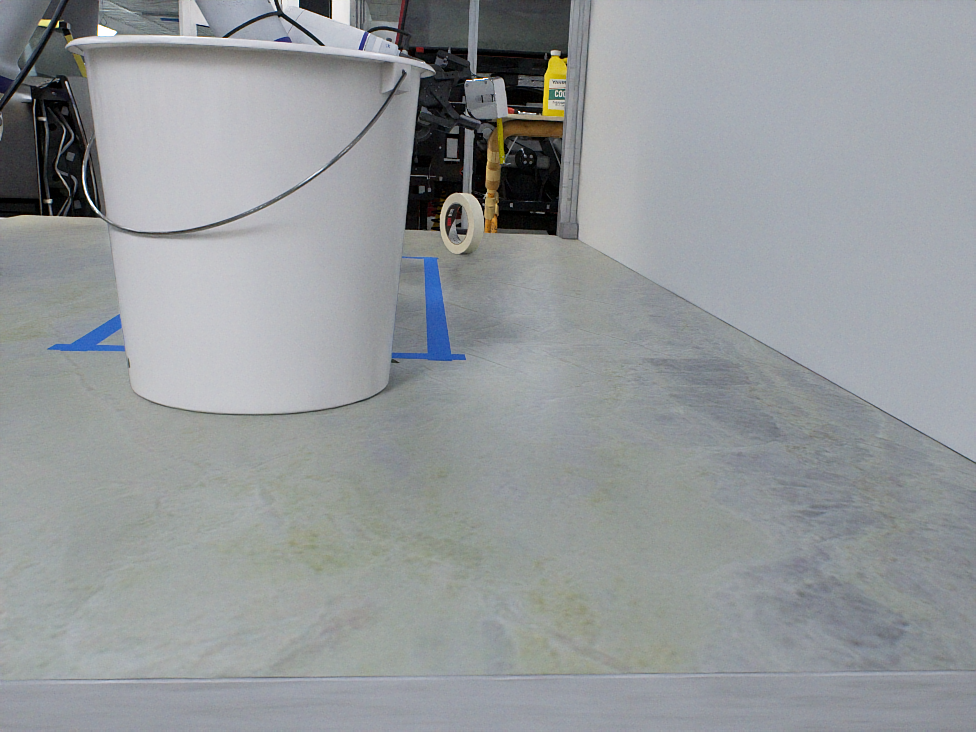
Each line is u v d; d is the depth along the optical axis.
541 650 0.378
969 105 0.663
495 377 0.823
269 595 0.412
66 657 0.356
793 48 0.969
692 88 1.311
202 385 0.668
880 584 0.452
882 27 0.788
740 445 0.661
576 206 2.174
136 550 0.450
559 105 3.835
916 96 0.732
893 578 0.459
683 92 1.354
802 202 0.938
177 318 0.656
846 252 0.842
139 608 0.396
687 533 0.502
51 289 1.159
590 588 0.433
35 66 5.782
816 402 0.790
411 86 0.692
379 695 0.356
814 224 0.910
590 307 1.218
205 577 0.426
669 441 0.662
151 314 0.666
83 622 0.382
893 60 0.768
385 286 0.719
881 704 0.379
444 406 0.724
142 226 0.645
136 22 13.801
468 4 7.605
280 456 0.592
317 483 0.549
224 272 0.639
